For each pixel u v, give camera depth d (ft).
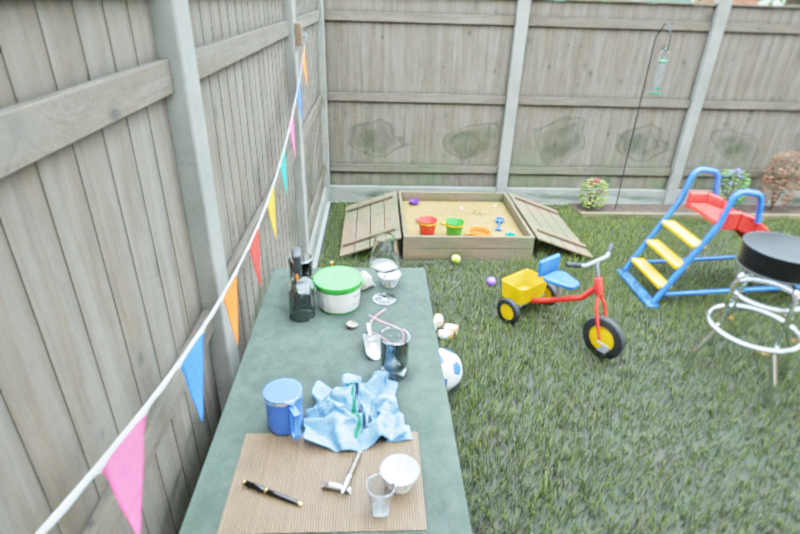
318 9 13.914
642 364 9.433
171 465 4.009
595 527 6.568
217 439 3.864
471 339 10.039
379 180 16.392
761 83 15.505
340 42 14.470
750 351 9.833
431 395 4.354
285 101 9.090
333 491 3.482
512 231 13.919
